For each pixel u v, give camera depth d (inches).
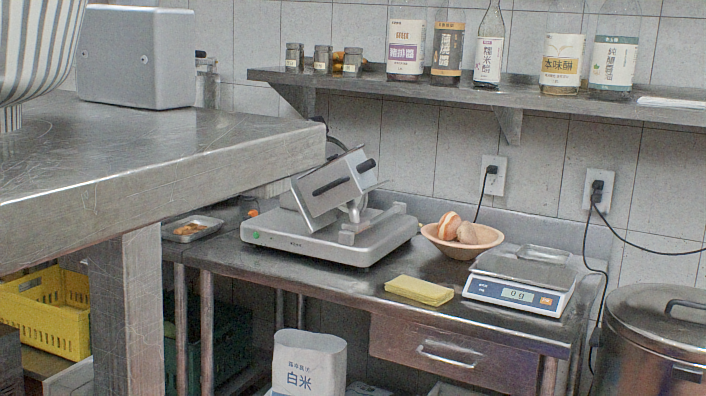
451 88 73.28
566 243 82.49
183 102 19.82
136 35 18.78
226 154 14.77
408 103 88.49
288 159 17.08
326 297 69.66
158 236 20.96
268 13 94.98
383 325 67.87
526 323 63.08
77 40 15.47
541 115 81.27
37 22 13.71
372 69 89.54
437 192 89.27
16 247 10.43
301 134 17.46
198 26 100.72
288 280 71.36
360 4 88.61
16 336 92.24
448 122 86.61
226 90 100.87
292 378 81.79
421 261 77.67
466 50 83.67
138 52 18.87
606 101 67.44
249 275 73.55
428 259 78.42
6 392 96.12
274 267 73.74
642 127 76.59
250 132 16.57
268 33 95.65
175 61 19.25
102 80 19.68
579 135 79.81
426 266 76.20
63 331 98.60
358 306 68.16
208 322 79.66
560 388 87.33
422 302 66.59
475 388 92.76
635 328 62.77
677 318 62.70
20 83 14.02
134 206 12.54
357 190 70.28
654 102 66.40
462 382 93.46
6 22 13.18
